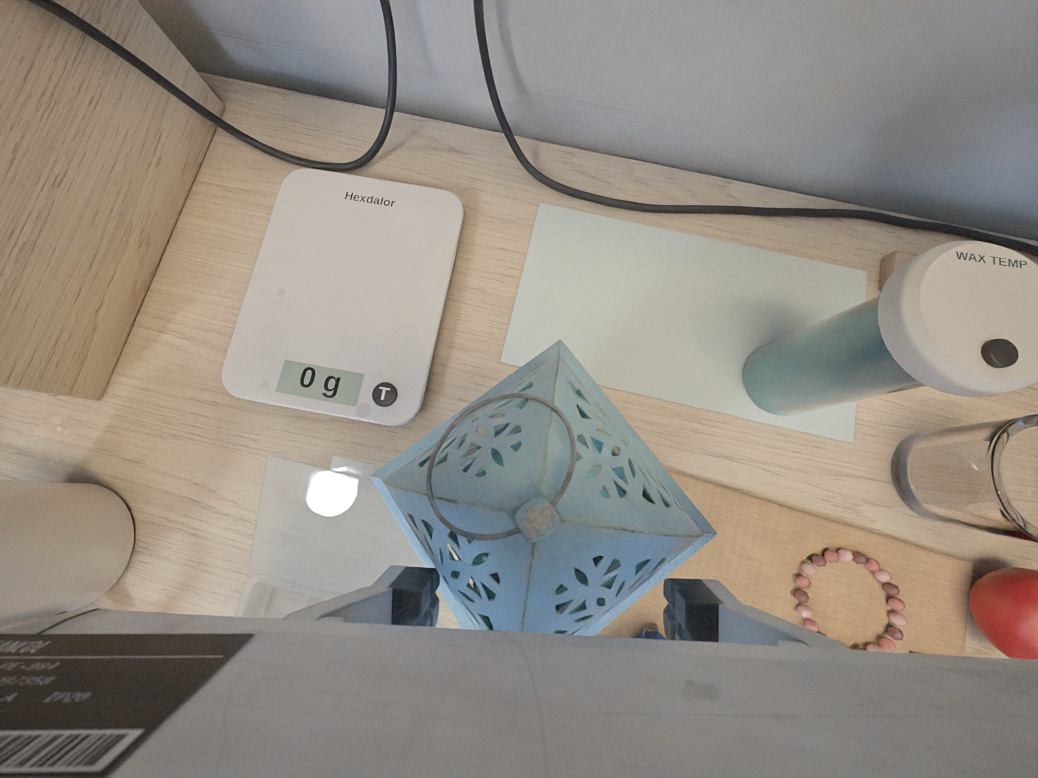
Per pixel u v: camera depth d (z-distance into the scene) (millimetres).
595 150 357
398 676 56
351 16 291
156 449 291
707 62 265
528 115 338
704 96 287
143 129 284
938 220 343
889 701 53
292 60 339
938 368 161
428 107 354
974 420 291
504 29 274
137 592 274
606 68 284
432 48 300
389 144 335
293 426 293
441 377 299
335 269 296
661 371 297
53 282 253
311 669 57
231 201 327
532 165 315
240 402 297
